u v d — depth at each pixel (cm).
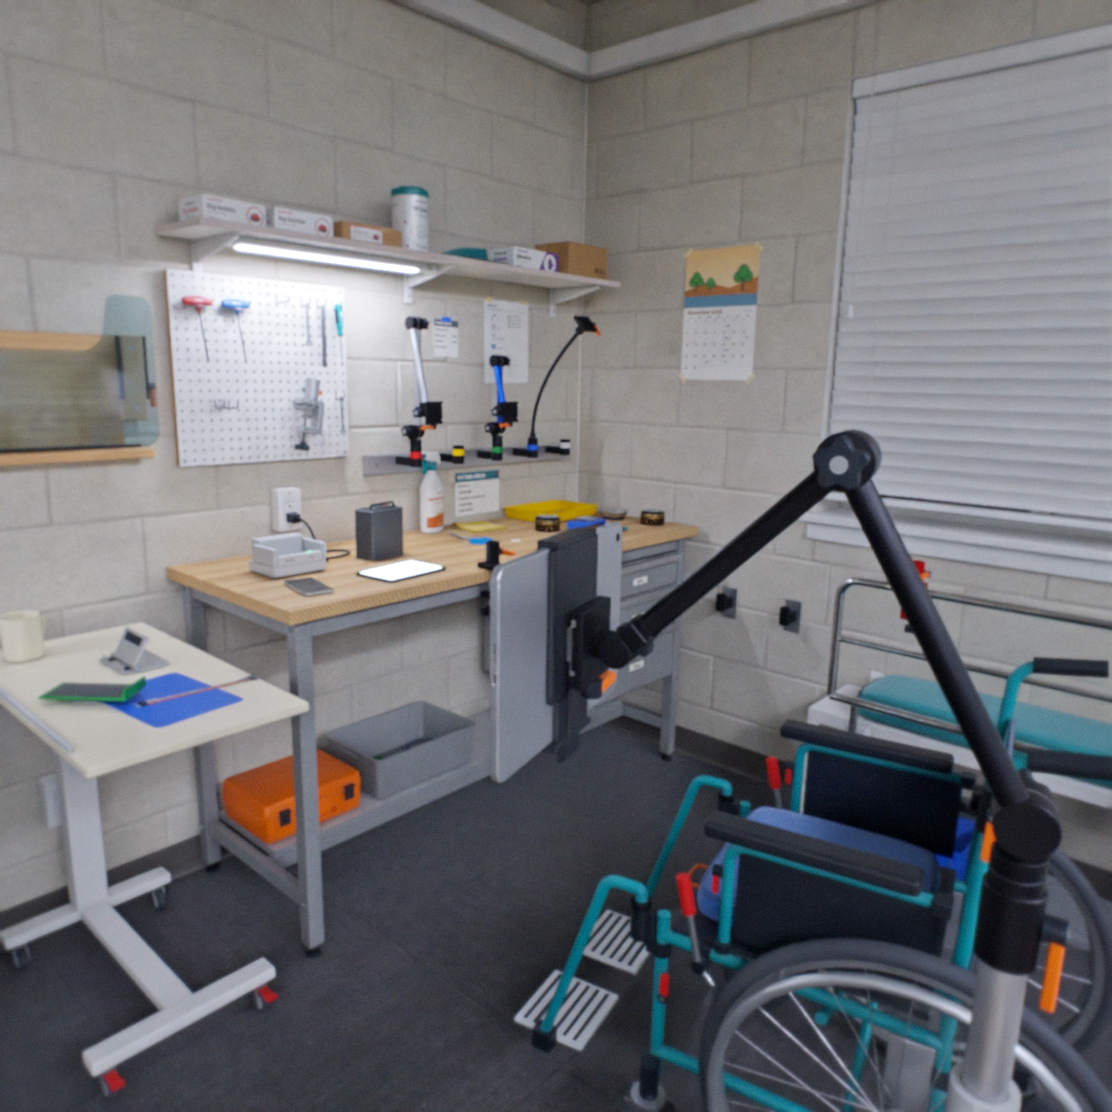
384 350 259.2
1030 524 245.0
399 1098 163.6
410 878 235.8
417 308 266.0
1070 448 222.4
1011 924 58.6
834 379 263.1
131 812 221.9
